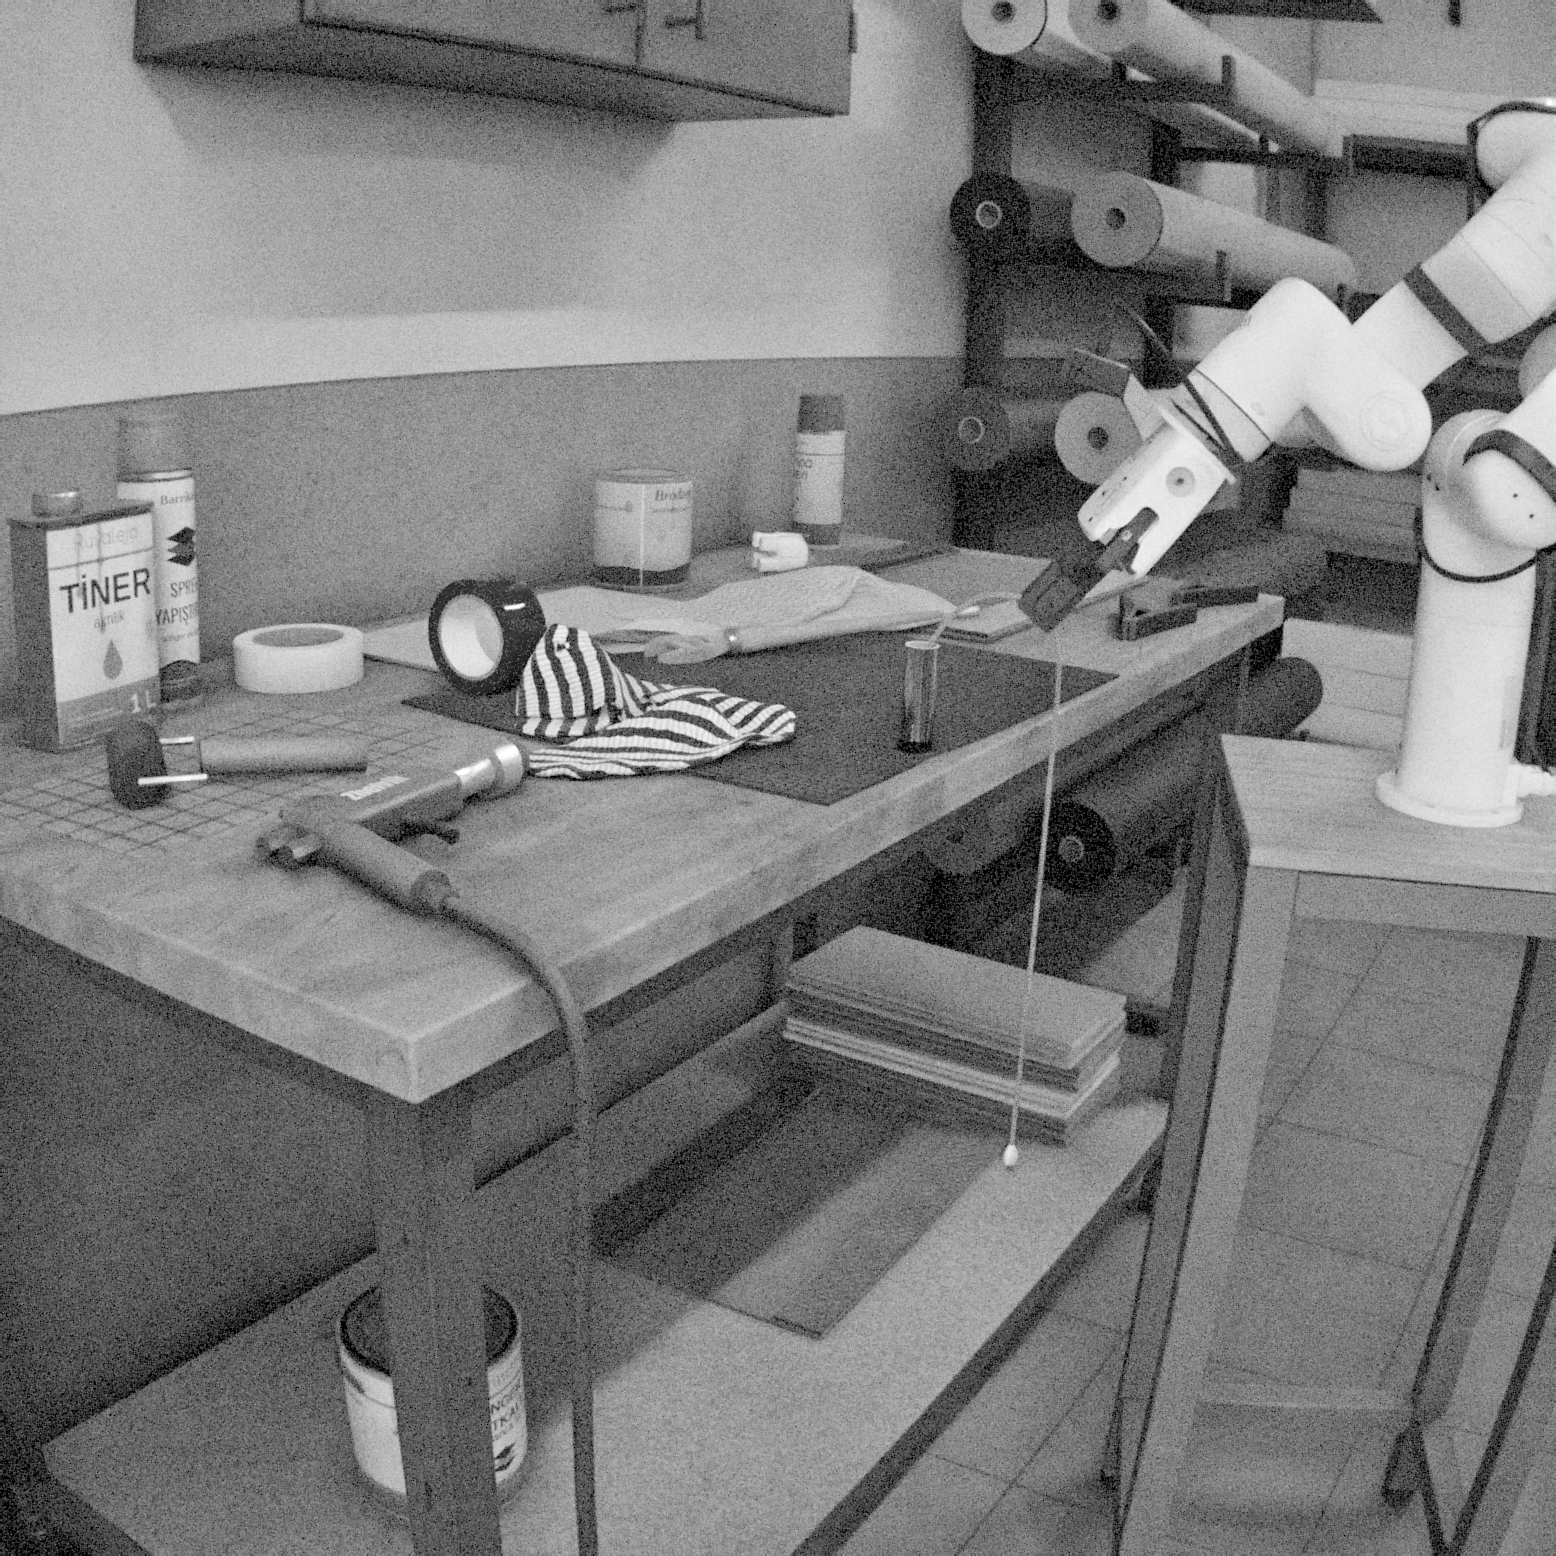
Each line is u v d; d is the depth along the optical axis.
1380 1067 2.593
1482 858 1.086
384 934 0.827
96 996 1.368
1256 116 2.616
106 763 1.091
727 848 0.976
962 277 2.534
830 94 1.665
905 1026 2.073
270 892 0.875
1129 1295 1.969
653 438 1.925
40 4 1.088
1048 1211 1.839
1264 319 1.038
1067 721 1.342
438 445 1.615
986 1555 1.509
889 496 2.460
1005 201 2.250
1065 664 1.497
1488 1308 1.899
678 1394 1.496
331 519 1.511
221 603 1.415
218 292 1.329
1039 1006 2.049
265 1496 1.299
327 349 1.457
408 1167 0.789
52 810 0.988
